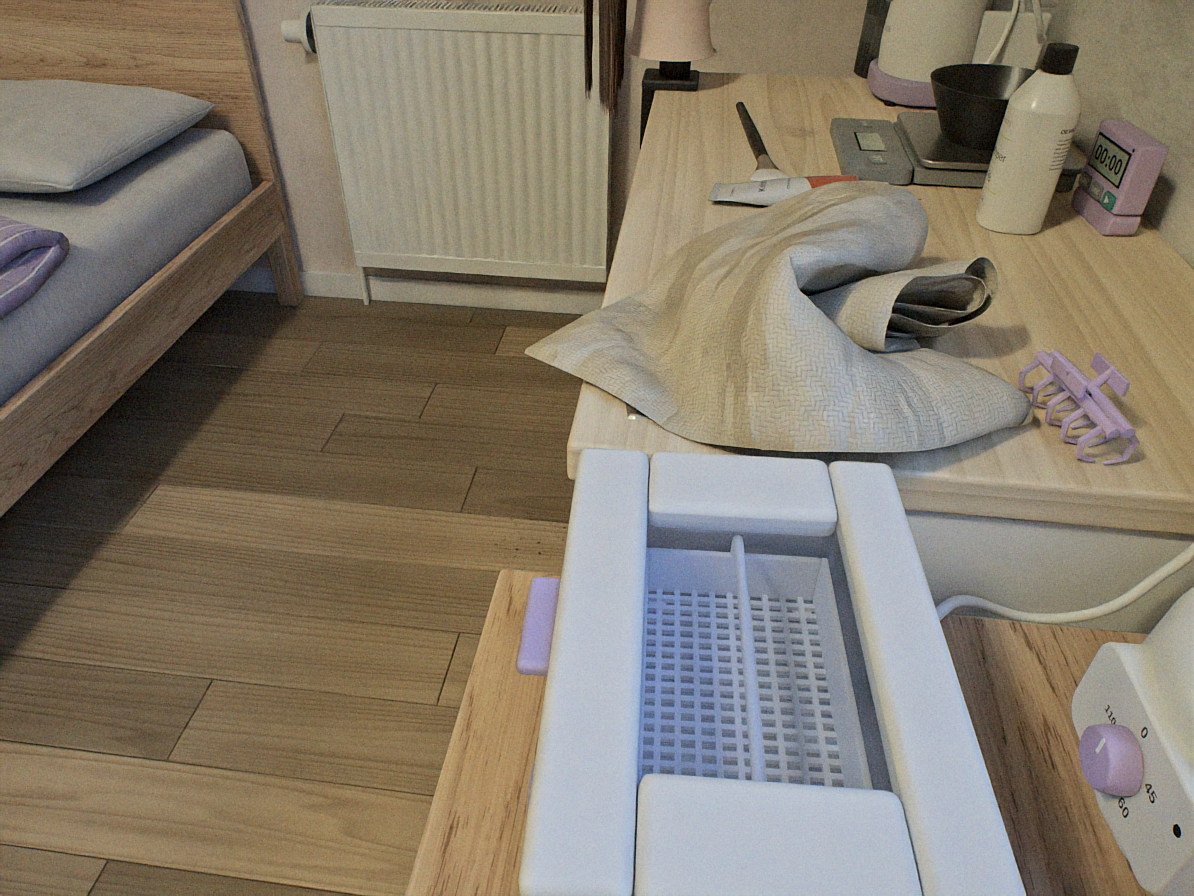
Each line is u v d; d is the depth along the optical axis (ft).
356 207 6.638
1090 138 2.828
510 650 1.409
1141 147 2.165
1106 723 1.135
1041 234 2.327
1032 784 1.225
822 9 5.668
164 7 6.062
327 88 6.119
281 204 6.909
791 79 3.529
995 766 1.247
